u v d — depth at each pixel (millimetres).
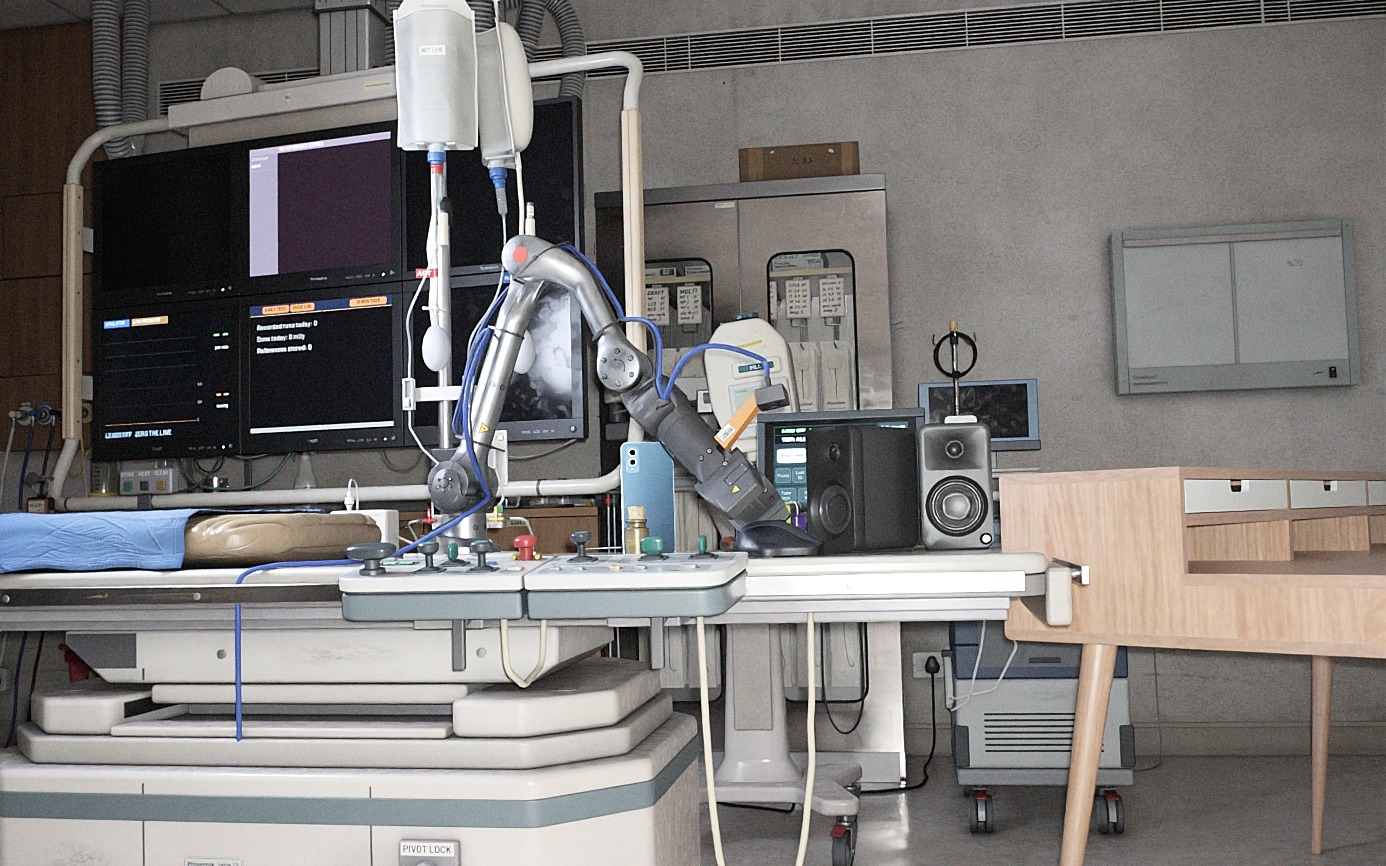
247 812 1624
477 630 1741
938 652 4361
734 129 4614
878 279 3996
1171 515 1894
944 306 4459
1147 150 4374
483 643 1738
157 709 1830
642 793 1656
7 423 4919
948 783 3921
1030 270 4417
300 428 2892
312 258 2904
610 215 4148
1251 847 3078
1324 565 1999
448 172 2809
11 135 4984
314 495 2746
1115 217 4380
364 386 2847
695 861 1968
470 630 1742
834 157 4088
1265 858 2978
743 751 3243
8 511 5009
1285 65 4315
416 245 2825
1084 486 1992
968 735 3286
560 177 2727
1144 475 1925
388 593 1480
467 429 1744
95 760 1706
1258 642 1801
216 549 1744
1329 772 3901
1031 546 2054
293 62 4912
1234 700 4233
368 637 1765
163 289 3021
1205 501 1954
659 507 1832
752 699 3243
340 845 1604
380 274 2845
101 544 1763
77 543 1768
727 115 4621
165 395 3009
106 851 1656
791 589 1554
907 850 3153
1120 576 1947
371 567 1504
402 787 1595
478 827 1574
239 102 3000
